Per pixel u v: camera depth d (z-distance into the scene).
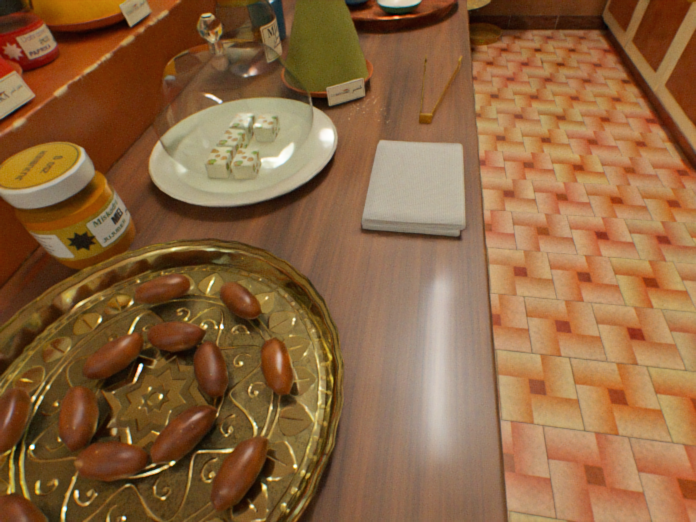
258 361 0.271
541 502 0.887
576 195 1.551
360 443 0.235
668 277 1.273
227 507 0.205
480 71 2.289
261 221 0.366
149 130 0.483
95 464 0.213
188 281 0.304
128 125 0.452
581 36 2.543
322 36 0.461
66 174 0.285
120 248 0.341
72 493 0.223
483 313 0.289
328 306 0.300
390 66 0.568
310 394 0.254
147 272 0.326
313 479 0.206
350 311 0.296
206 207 0.383
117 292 0.316
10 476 0.230
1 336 0.274
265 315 0.295
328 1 0.445
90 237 0.315
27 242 0.345
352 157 0.426
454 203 0.347
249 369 0.267
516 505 0.886
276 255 0.337
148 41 0.472
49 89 0.366
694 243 1.361
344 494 0.218
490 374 0.259
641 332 1.150
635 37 2.045
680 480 0.902
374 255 0.332
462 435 0.235
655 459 0.932
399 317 0.291
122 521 0.213
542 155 1.732
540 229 1.440
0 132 0.318
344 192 0.388
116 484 0.225
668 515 0.860
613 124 1.864
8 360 0.275
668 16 1.775
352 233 0.350
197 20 0.567
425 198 0.353
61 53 0.423
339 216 0.365
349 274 0.320
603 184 1.586
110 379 0.267
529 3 2.540
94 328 0.295
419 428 0.239
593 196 1.543
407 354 0.271
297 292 0.298
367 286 0.311
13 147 0.326
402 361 0.268
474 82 2.204
